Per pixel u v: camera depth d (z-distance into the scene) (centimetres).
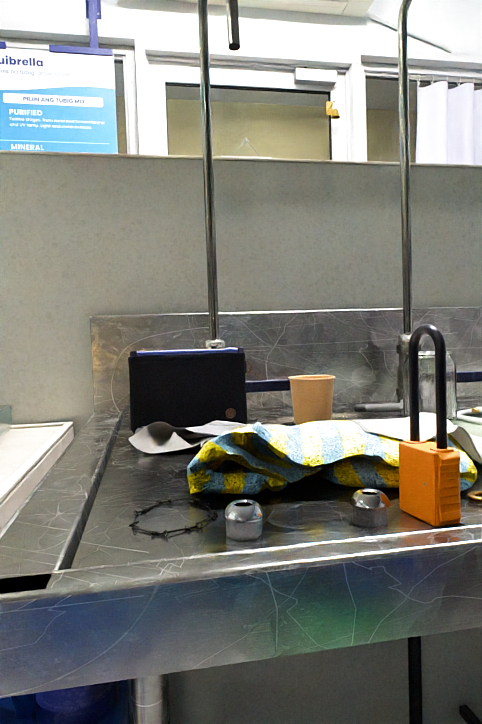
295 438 39.5
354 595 25.5
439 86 226.6
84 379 84.4
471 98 228.8
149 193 85.2
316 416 66.2
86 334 84.2
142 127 210.0
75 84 200.4
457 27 233.8
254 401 86.9
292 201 89.7
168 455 52.2
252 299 89.0
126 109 215.1
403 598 26.0
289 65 224.1
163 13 210.1
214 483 36.9
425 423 41.7
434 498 30.6
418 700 85.3
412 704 85.7
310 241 90.5
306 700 93.6
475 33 235.5
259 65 222.3
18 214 81.7
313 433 40.9
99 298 84.4
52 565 25.6
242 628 24.5
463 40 234.5
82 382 84.4
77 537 31.0
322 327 88.6
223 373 65.8
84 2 204.4
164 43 210.4
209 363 65.3
